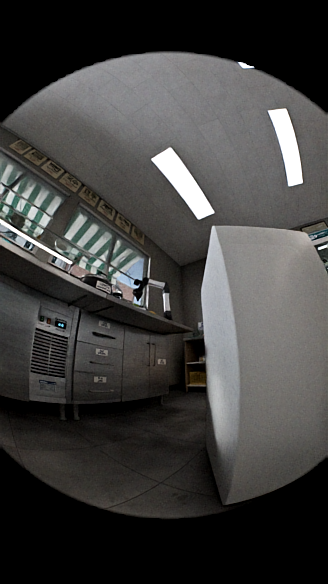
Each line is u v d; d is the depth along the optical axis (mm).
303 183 1635
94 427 656
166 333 1701
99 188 2032
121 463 339
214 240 472
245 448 177
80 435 501
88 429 605
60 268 1408
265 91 539
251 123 1064
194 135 1368
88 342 976
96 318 1093
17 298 615
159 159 1679
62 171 1528
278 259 373
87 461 291
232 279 359
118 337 1212
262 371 256
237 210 2423
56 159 1411
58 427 498
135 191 2153
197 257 3657
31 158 1059
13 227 885
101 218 2081
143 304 2494
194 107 1006
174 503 122
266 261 373
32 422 411
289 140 1075
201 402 1467
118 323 1281
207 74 531
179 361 2777
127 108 993
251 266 370
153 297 2671
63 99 601
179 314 3240
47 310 808
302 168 1404
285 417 194
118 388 1035
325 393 188
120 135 1330
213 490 169
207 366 673
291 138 1033
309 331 274
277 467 120
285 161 1401
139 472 292
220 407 369
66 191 1603
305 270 348
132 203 2354
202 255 3588
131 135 1351
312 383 214
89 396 819
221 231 438
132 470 300
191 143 1475
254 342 287
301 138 966
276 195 2005
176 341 2881
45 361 694
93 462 297
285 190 1871
